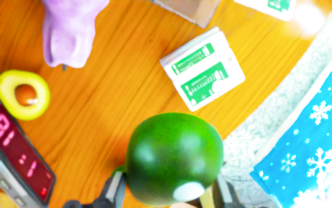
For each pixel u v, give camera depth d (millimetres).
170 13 339
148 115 407
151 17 339
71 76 363
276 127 1465
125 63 364
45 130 397
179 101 402
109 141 421
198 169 148
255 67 391
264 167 1128
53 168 434
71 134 406
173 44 360
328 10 355
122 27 341
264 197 1764
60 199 472
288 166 1002
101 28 337
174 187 149
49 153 419
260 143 1508
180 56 345
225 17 350
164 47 361
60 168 436
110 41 347
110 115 399
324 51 1278
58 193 464
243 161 1555
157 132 157
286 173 994
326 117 933
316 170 858
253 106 423
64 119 393
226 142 1468
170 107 405
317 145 913
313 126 983
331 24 1198
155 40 354
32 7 308
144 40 353
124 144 427
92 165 440
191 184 150
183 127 156
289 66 397
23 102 313
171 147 149
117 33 343
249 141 1489
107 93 382
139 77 377
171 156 147
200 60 349
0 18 304
